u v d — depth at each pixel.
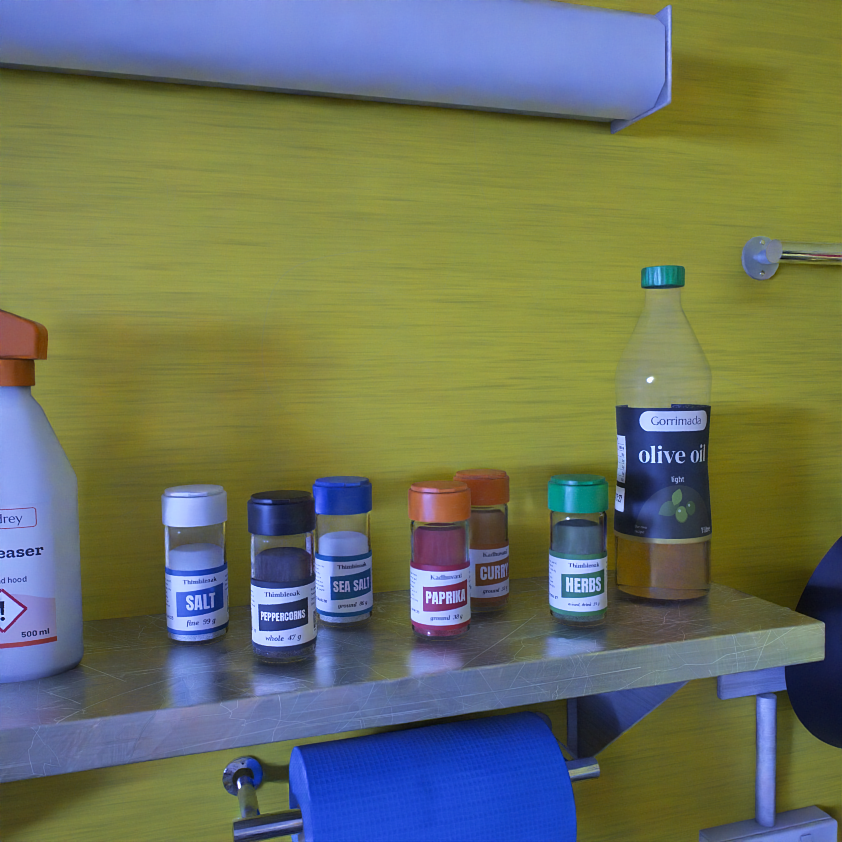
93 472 0.637
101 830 0.653
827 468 0.855
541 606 0.662
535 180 0.738
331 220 0.684
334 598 0.610
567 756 0.697
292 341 0.679
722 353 0.809
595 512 0.601
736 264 0.808
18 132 0.610
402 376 0.710
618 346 0.773
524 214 0.737
